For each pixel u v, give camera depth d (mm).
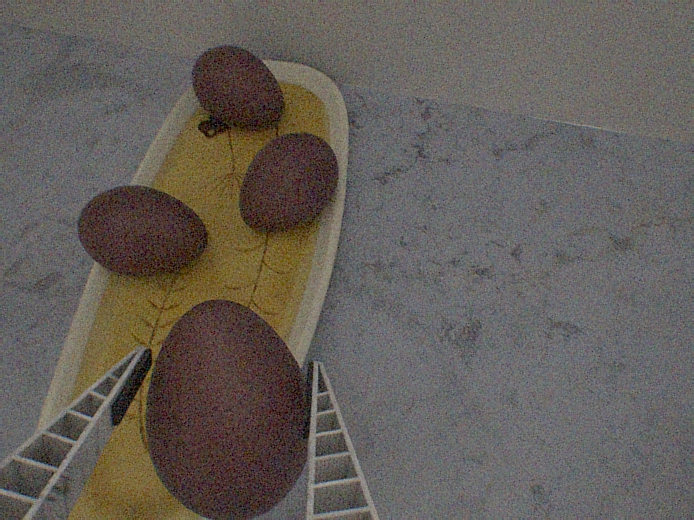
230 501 168
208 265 361
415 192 405
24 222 403
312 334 318
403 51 433
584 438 300
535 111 441
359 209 398
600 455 294
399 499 286
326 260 344
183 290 350
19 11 533
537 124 441
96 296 339
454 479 290
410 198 402
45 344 345
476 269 365
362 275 365
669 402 309
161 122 460
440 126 445
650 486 285
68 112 472
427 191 405
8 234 397
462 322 343
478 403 313
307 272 351
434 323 343
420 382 321
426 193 404
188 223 333
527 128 439
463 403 313
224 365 169
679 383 315
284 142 343
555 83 415
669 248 368
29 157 442
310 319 321
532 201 396
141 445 295
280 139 347
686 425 302
